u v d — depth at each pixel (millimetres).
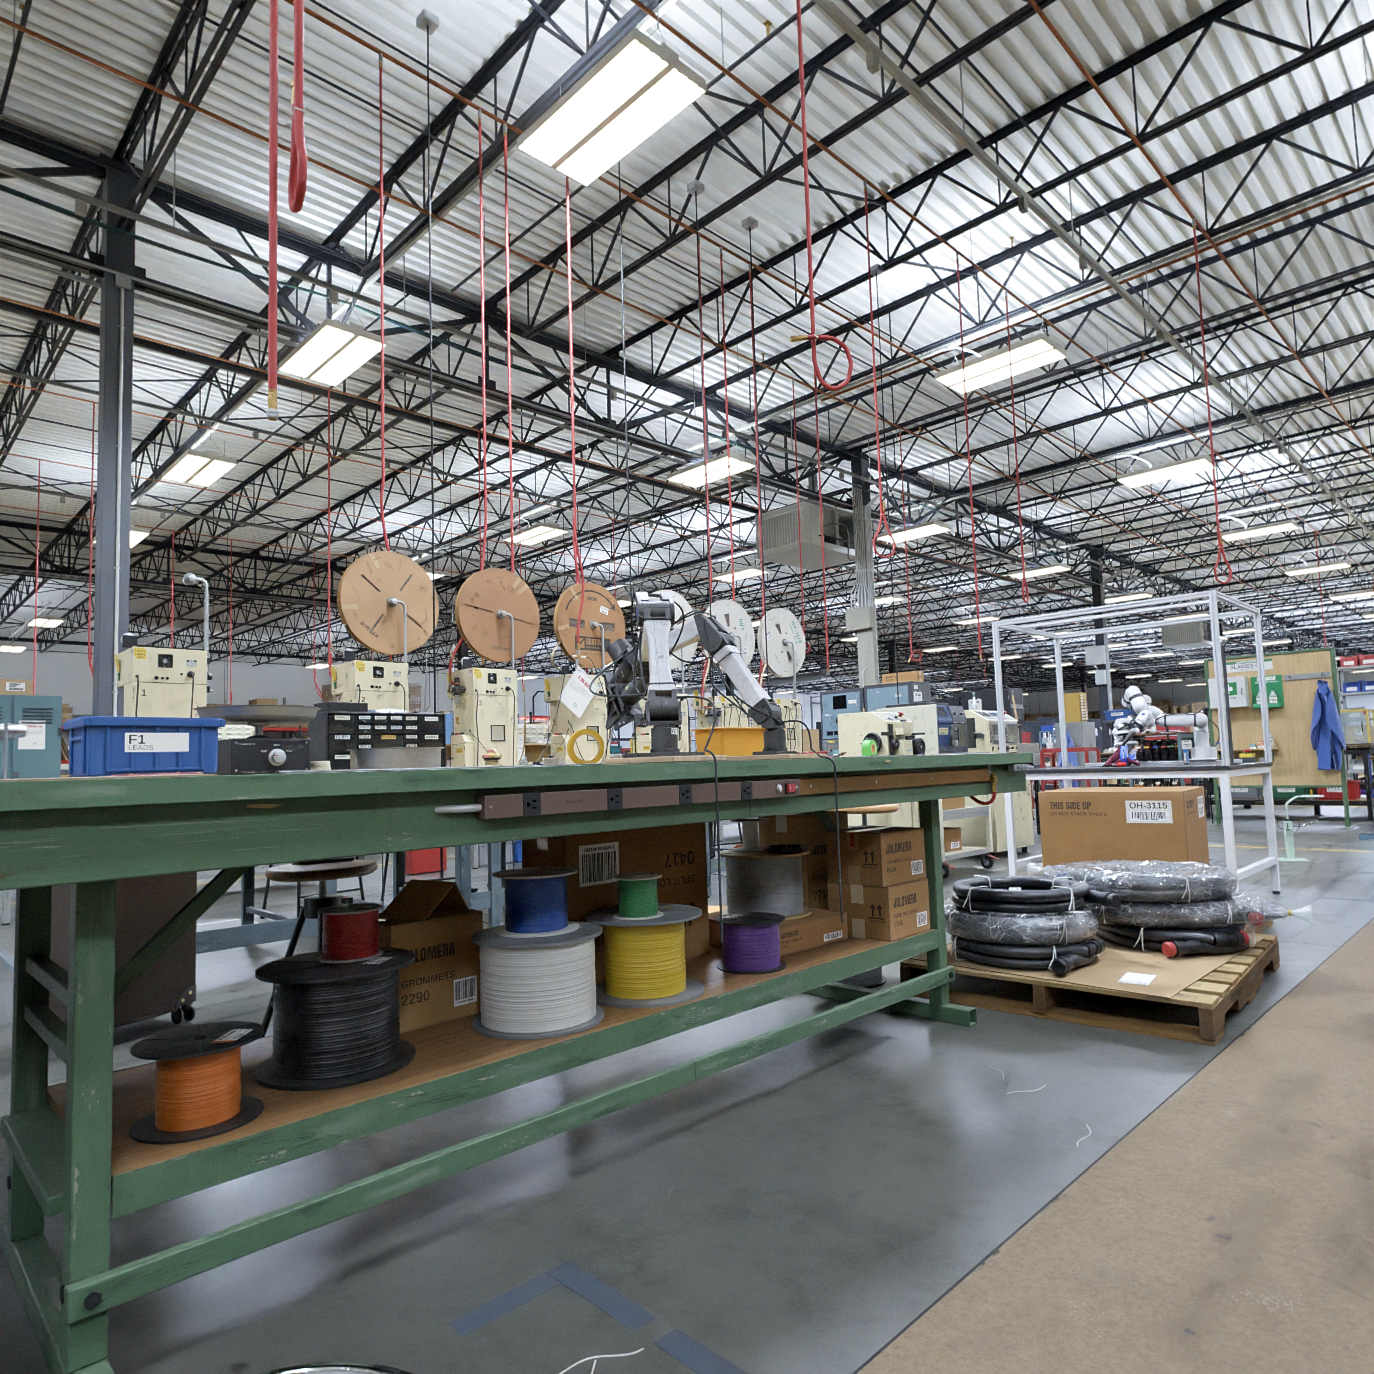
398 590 5112
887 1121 2120
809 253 3407
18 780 1113
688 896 2616
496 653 5544
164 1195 1327
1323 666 9377
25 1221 1605
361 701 4815
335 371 8808
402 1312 1429
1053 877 3401
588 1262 1556
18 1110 1610
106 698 6898
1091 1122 2076
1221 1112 2097
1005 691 13401
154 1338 1383
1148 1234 1578
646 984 2141
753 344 7822
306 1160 2010
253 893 4854
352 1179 1907
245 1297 1485
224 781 1265
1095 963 3120
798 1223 1665
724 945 2465
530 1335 1360
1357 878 5707
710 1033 2862
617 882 2425
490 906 4657
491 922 4652
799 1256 1553
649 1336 1349
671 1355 1303
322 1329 1392
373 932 1815
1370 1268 1454
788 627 7641
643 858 2500
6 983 3933
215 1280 1538
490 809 1573
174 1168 1338
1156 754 10431
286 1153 1452
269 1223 1405
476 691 5308
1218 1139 1952
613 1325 1378
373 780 1421
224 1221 1743
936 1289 1444
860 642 14250
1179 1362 1246
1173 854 4094
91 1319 1252
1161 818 4130
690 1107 2247
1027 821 7815
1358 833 8572
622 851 2446
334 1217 1476
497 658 5547
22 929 1635
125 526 7081
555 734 5877
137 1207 1301
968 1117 2128
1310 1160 1839
